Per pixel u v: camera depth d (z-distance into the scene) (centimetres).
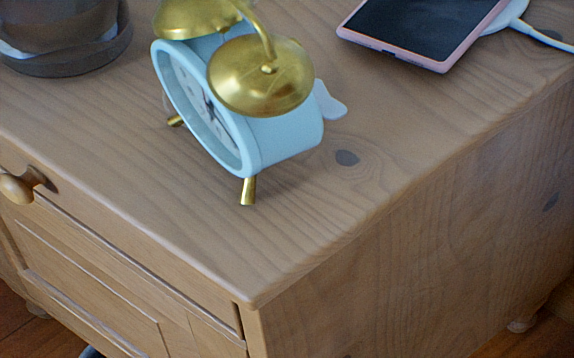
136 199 83.6
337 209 82.2
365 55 88.1
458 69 87.1
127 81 88.3
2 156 97.6
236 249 81.3
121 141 85.9
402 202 83.9
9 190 92.9
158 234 82.2
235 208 82.7
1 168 99.9
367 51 88.3
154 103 87.2
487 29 87.6
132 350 122.5
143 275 96.2
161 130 86.1
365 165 83.7
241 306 80.9
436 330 114.4
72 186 85.3
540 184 104.0
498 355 143.4
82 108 87.4
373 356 107.6
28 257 123.5
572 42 87.7
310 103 75.4
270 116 73.2
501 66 87.0
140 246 91.4
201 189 83.6
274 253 80.9
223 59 72.0
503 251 110.6
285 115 75.2
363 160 83.9
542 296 131.1
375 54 88.1
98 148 85.7
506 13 88.1
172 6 74.1
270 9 90.7
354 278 91.3
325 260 85.3
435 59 85.3
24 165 95.3
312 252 80.9
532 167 99.6
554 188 107.3
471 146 84.8
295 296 86.4
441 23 86.7
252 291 79.7
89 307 119.4
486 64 87.2
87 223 96.2
